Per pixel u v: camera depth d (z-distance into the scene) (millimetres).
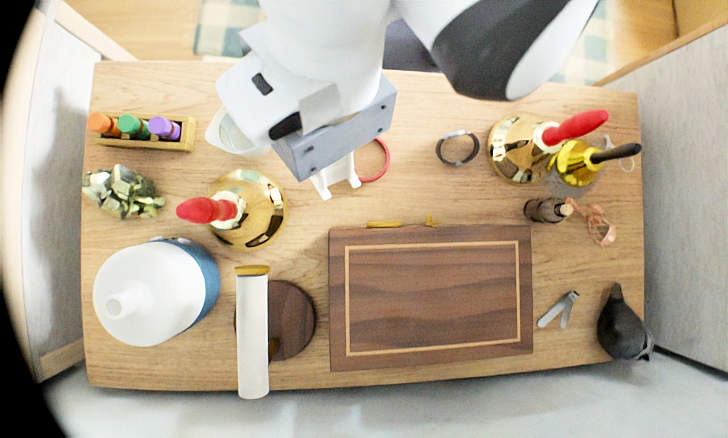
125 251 390
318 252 543
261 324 388
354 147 398
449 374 569
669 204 677
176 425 437
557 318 609
